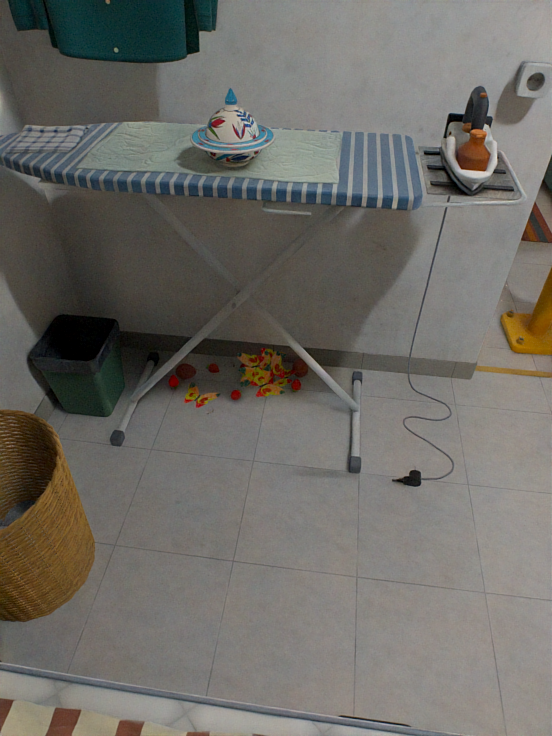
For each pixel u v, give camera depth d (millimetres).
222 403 1781
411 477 1524
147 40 1120
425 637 1228
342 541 1410
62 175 1073
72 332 1724
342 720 611
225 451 1631
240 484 1542
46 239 1615
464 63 1200
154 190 1048
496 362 1942
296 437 1674
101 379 1599
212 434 1680
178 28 1096
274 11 1179
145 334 1931
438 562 1366
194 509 1479
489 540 1413
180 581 1325
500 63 1190
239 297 1381
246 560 1368
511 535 1424
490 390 1834
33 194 1520
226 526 1440
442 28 1158
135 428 1696
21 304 1516
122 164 1095
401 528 1439
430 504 1495
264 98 1313
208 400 1789
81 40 1140
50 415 1731
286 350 1893
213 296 1774
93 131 1247
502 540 1413
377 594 1304
